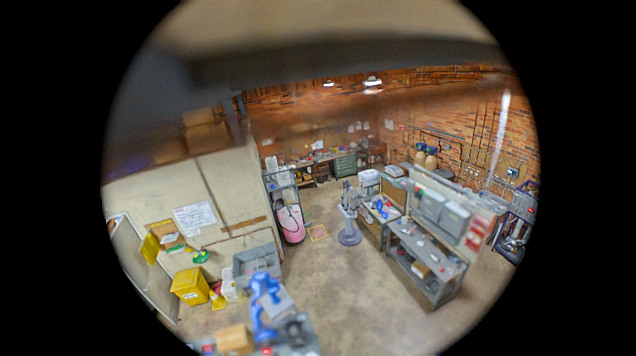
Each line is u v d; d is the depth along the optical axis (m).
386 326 2.578
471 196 2.155
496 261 3.085
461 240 2.409
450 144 4.415
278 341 1.593
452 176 4.350
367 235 4.293
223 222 3.156
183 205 2.860
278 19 0.537
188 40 0.536
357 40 0.889
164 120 0.462
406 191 3.403
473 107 0.449
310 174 6.437
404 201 3.546
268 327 1.637
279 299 2.396
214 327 2.781
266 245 3.610
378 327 2.586
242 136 0.448
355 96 6.409
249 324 2.828
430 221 2.808
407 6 0.521
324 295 3.180
